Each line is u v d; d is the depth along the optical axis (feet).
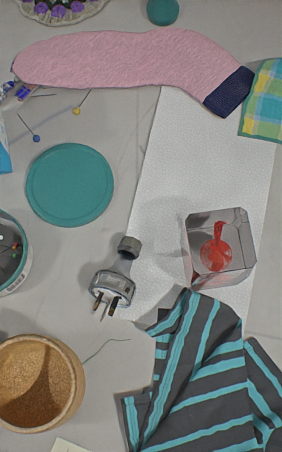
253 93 1.771
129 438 1.487
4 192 1.746
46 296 1.644
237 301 1.610
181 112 1.795
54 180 1.722
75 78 1.825
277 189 1.718
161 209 1.701
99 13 1.934
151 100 1.824
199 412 1.479
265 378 1.549
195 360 1.565
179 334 1.562
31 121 1.816
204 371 1.519
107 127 1.800
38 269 1.669
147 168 1.742
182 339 1.573
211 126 1.777
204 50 1.836
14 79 1.833
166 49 1.851
